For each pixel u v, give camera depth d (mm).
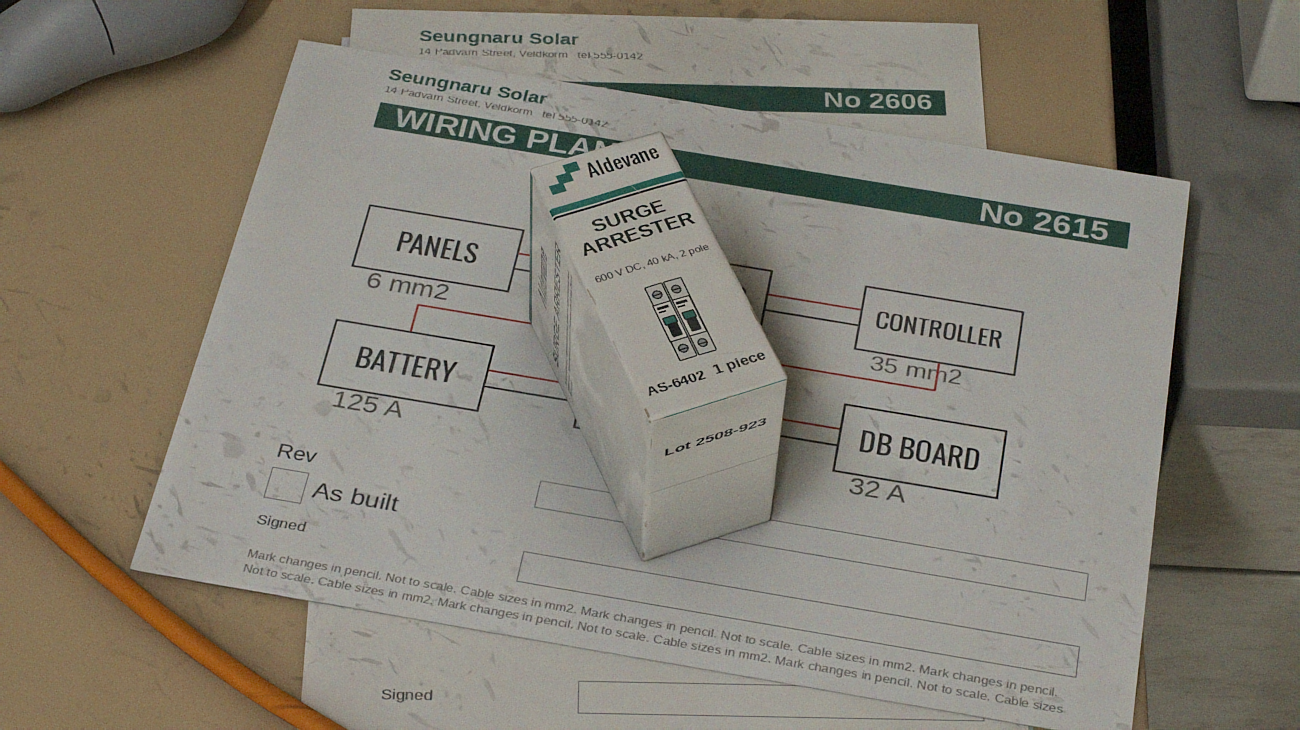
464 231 1030
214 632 945
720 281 927
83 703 931
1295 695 1267
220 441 981
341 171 1042
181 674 937
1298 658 1243
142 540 960
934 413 996
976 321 1016
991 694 940
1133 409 999
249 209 1032
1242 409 1037
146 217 1032
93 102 1058
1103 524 974
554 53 1074
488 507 971
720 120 1059
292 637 945
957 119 1063
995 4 1095
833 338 1011
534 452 983
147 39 1043
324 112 1056
